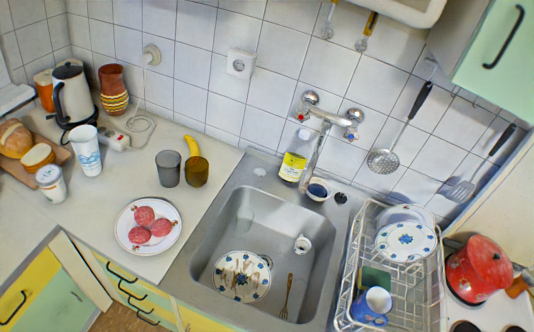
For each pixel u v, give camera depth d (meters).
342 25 0.710
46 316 0.760
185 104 1.045
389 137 0.868
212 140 1.085
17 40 0.781
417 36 0.662
